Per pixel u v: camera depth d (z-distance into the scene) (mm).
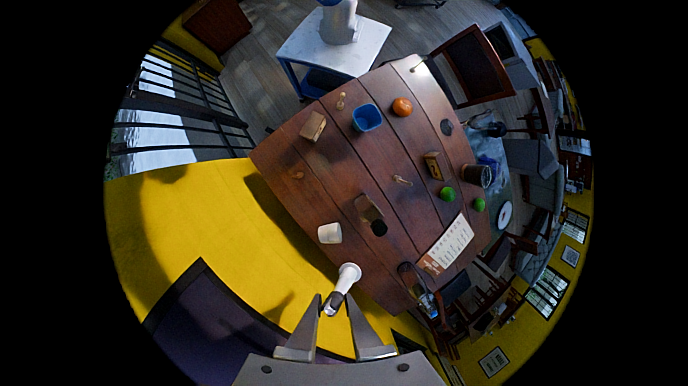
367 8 879
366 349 71
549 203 971
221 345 106
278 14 800
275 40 907
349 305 138
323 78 793
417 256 591
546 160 680
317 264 675
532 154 876
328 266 760
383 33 461
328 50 468
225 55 850
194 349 57
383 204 524
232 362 93
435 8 859
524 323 940
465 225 582
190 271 154
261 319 224
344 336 423
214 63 741
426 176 520
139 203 100
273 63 976
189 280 141
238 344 135
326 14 295
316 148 466
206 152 1069
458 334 1594
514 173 1480
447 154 511
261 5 697
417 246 579
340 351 339
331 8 258
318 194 496
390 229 547
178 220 194
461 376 963
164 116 842
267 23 821
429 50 1054
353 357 349
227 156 1111
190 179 275
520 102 1255
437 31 982
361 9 881
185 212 223
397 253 574
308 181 484
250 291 277
